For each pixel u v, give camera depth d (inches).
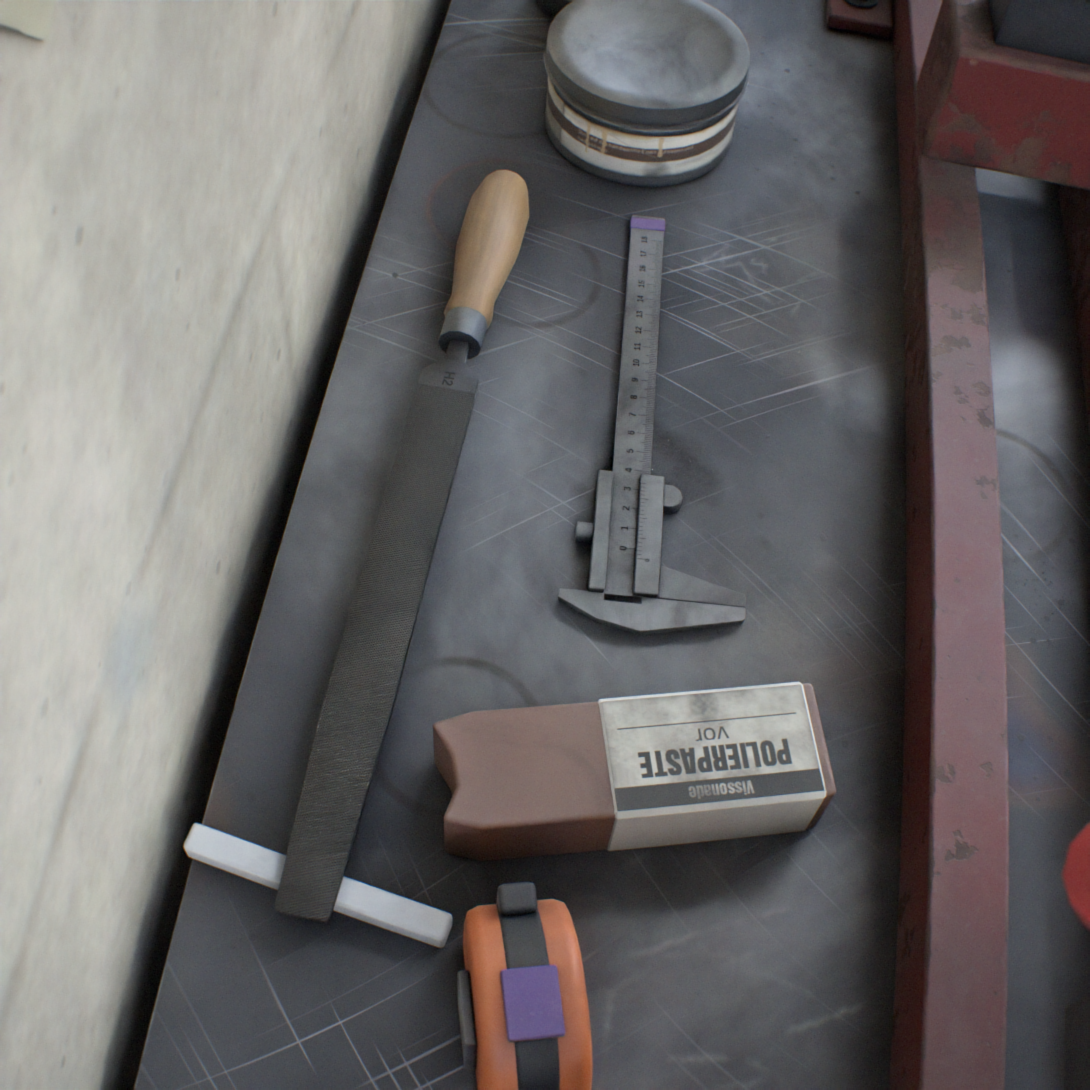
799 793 18.84
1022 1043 18.43
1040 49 23.54
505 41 29.48
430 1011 18.39
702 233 26.53
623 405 23.87
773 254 26.33
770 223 26.79
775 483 23.41
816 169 27.75
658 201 26.94
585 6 26.89
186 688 20.35
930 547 21.06
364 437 23.48
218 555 21.11
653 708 19.43
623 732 19.21
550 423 23.84
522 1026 15.57
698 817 18.93
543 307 25.26
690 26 26.80
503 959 16.10
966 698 19.61
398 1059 18.01
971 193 25.40
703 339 25.05
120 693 17.27
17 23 10.95
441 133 27.71
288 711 20.69
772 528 22.91
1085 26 22.91
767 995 18.73
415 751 20.46
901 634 21.95
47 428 13.67
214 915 18.93
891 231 26.90
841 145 28.22
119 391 15.62
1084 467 23.99
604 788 18.78
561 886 19.46
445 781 20.23
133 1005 19.49
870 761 20.73
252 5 17.92
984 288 24.06
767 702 19.57
